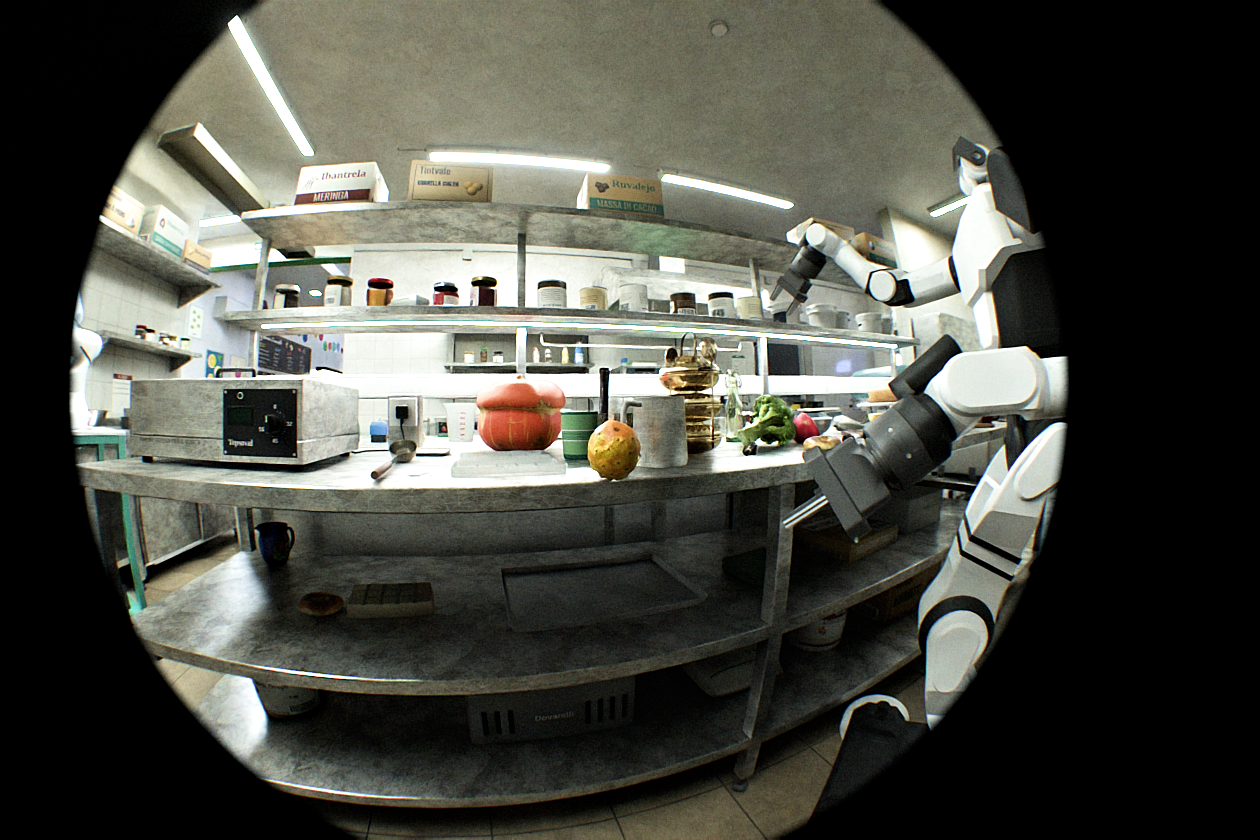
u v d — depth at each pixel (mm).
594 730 752
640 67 2016
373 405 3919
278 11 1210
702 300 3738
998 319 400
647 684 936
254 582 798
